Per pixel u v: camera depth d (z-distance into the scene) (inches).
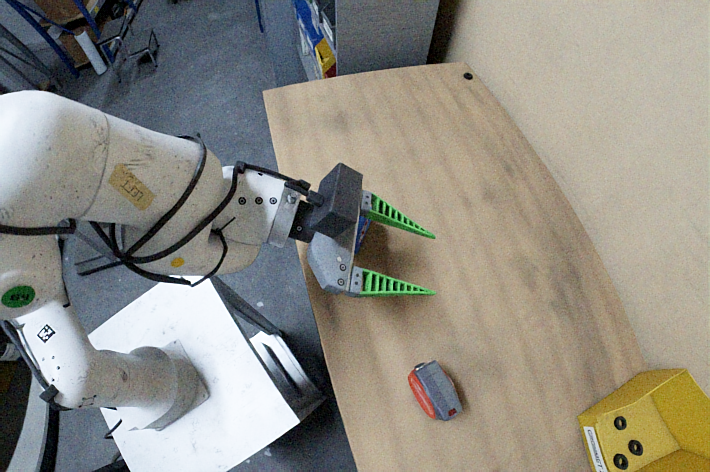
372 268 21.91
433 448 16.70
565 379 18.33
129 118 78.71
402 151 26.79
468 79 32.06
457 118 28.98
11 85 68.99
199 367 19.89
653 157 16.31
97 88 87.49
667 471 14.17
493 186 25.38
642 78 15.23
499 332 19.94
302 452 44.96
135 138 7.31
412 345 19.58
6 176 4.42
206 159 9.93
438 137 27.70
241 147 72.74
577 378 18.30
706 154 13.03
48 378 9.06
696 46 12.42
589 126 21.51
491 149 27.29
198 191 9.55
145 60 93.18
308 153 26.48
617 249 21.65
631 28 14.73
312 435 46.27
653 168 16.54
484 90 31.29
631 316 20.84
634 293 20.33
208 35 98.55
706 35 12.12
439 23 37.69
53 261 6.47
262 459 44.11
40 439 38.35
